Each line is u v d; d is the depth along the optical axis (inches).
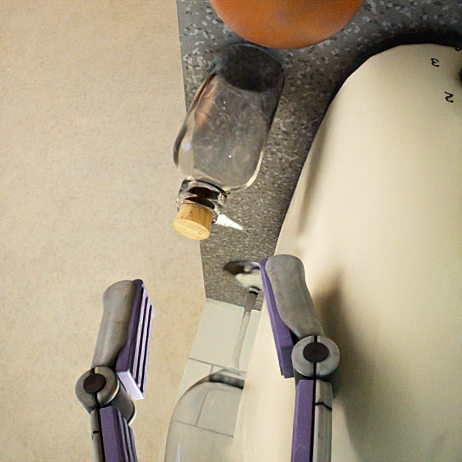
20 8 35.09
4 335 20.93
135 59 31.17
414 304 4.65
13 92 29.55
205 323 21.27
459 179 5.31
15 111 28.59
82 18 33.96
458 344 4.35
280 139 10.66
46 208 24.72
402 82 6.40
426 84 6.21
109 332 4.89
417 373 4.28
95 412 4.09
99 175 25.91
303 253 6.82
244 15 5.39
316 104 9.40
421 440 4.00
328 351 4.23
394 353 4.47
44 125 27.91
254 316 21.49
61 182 25.63
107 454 3.71
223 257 17.07
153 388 19.97
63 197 25.10
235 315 21.50
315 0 5.03
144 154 26.72
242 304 20.93
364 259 5.25
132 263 23.13
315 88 9.02
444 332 4.43
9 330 21.08
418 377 4.26
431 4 6.68
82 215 24.52
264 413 6.25
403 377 4.32
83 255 23.29
